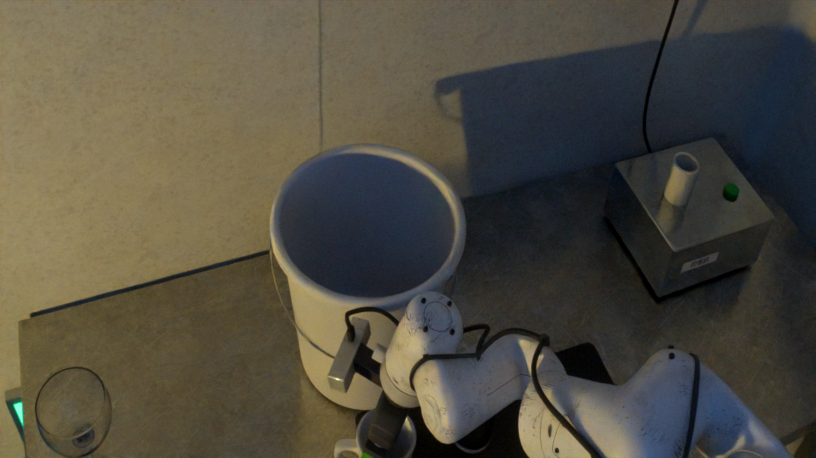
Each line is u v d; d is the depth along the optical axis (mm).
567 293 1530
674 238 1466
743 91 1839
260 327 1433
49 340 1377
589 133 1716
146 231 1417
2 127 1183
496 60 1495
